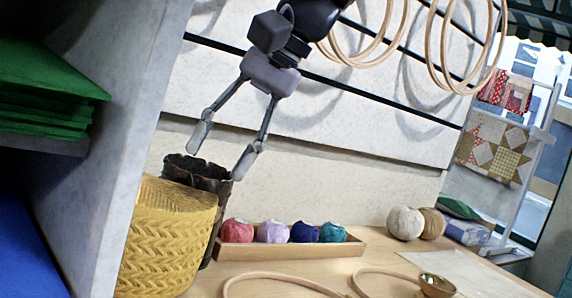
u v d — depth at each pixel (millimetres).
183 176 541
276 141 798
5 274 260
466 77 1070
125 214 267
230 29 655
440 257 958
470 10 1000
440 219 1031
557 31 3722
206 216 488
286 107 763
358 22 799
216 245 619
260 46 378
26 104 240
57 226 320
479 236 2343
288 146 818
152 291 463
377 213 1048
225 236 656
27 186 389
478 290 822
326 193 918
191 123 687
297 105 776
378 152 947
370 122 902
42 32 421
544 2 3399
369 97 893
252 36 380
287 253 696
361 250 811
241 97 704
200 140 468
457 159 2713
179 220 455
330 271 711
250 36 381
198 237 485
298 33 444
